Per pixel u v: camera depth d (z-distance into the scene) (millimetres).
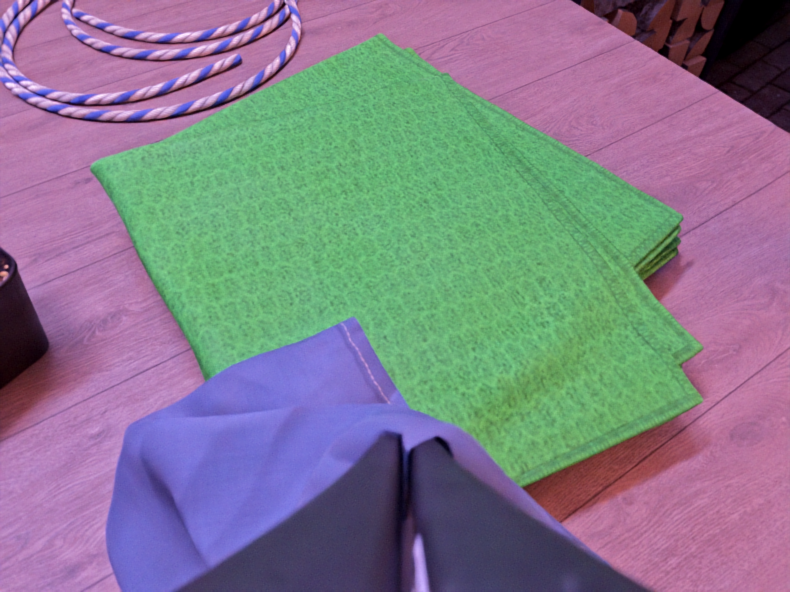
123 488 241
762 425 296
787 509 271
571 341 275
